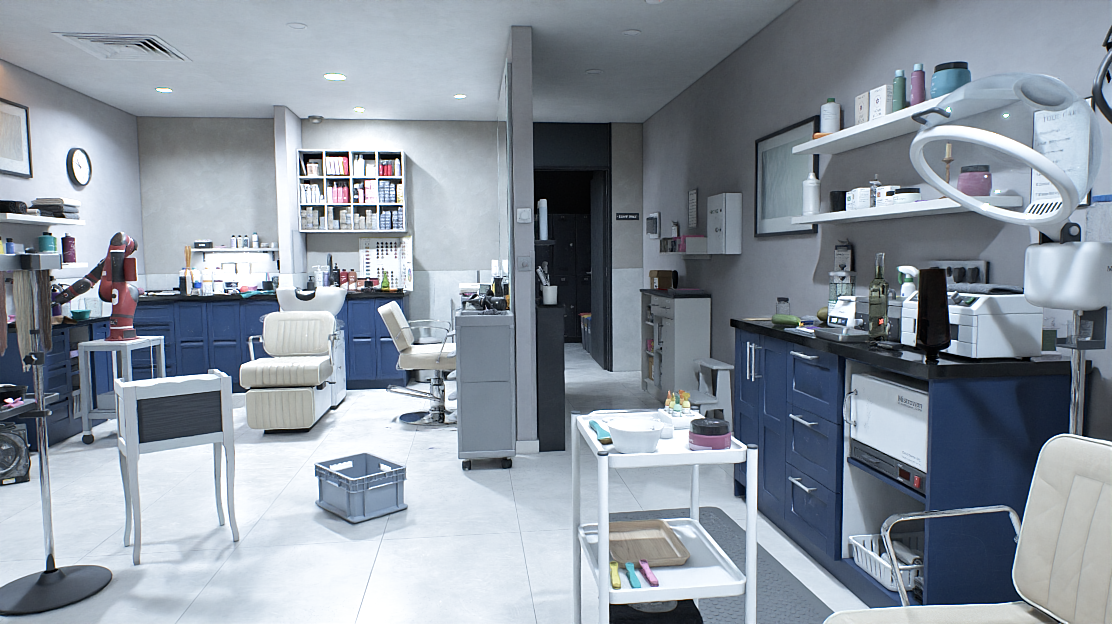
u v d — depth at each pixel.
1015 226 2.389
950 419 2.055
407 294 7.006
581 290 10.143
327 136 7.090
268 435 5.015
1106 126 2.041
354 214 6.931
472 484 3.885
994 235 2.486
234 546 3.077
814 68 3.752
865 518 2.615
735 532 3.156
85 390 4.786
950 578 2.091
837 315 2.975
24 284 2.599
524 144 4.349
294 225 6.713
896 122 2.711
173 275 6.998
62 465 4.329
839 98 3.505
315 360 5.114
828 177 3.628
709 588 1.619
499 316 4.049
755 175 4.493
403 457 4.426
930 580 2.084
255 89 5.834
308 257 7.141
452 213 7.292
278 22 4.192
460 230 7.315
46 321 2.729
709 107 5.397
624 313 7.576
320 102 6.343
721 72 5.127
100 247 6.148
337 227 6.929
